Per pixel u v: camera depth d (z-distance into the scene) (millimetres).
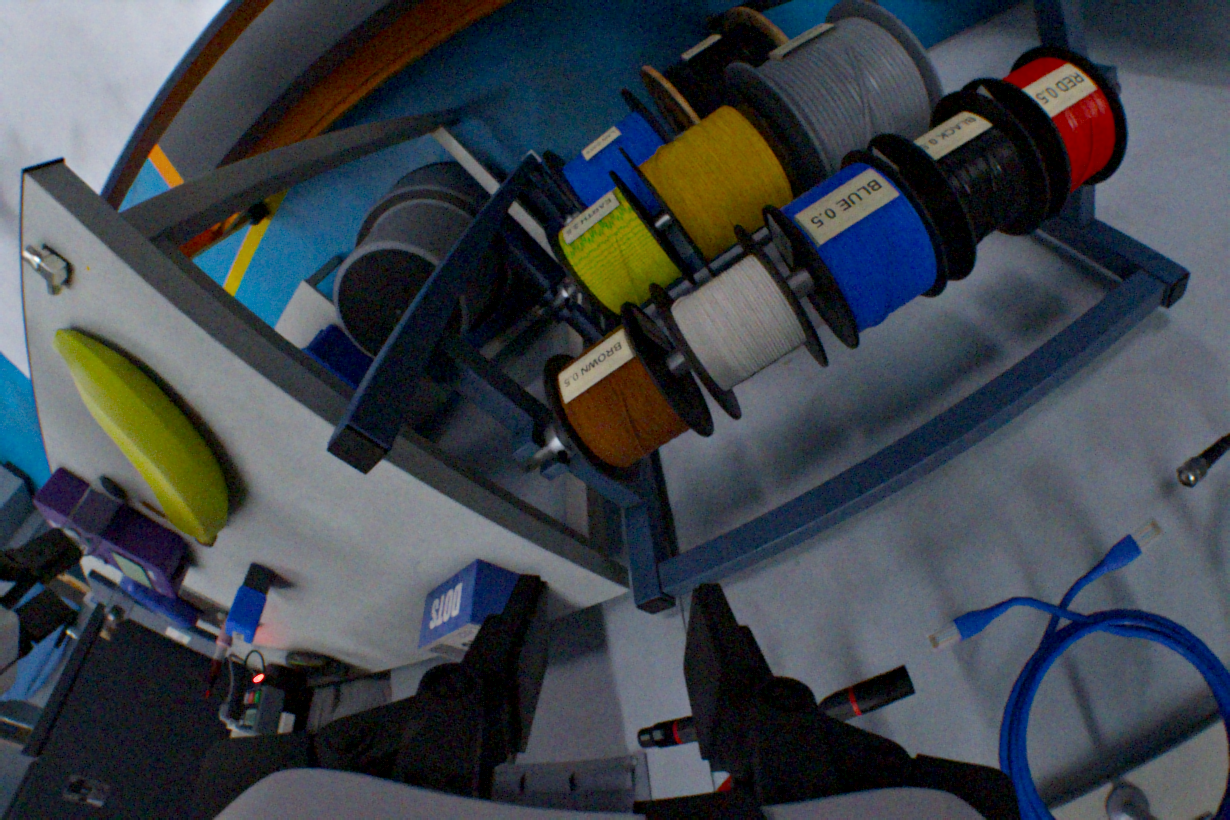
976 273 360
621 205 415
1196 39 208
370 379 203
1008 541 228
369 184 852
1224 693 62
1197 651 79
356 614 400
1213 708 79
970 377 314
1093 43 358
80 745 268
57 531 134
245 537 288
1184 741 79
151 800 314
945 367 337
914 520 287
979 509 256
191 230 197
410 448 261
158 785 341
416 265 637
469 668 69
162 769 365
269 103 459
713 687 77
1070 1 121
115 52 128
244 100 440
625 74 774
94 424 182
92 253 114
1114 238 211
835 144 338
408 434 293
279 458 228
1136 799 81
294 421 210
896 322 401
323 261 956
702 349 248
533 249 1036
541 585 104
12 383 863
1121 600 151
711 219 401
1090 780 108
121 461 211
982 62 545
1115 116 127
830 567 312
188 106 407
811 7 670
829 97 314
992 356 307
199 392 185
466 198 755
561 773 324
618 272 436
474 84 747
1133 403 196
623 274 438
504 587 324
